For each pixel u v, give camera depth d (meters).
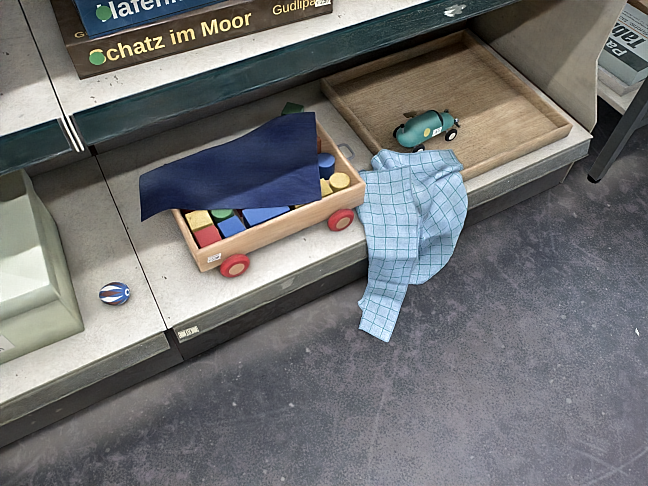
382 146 1.182
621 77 1.245
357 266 1.163
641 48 1.254
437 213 1.099
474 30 1.444
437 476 0.981
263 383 1.076
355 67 1.293
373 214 1.067
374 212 1.071
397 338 1.135
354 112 1.243
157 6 0.671
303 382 1.078
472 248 1.268
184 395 1.060
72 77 0.697
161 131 1.211
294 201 0.996
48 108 0.663
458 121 1.182
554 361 1.110
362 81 1.306
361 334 1.139
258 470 0.983
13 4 0.787
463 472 0.986
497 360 1.110
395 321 1.155
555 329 1.152
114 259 1.016
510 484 0.975
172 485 0.967
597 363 1.109
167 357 1.051
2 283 0.796
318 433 1.022
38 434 1.014
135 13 0.664
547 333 1.146
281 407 1.049
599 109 1.549
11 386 0.875
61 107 0.711
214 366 1.094
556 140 1.205
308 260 1.021
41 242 0.848
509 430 1.030
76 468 0.981
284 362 1.101
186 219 0.978
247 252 0.989
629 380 1.089
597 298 1.196
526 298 1.194
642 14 1.332
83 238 1.042
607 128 1.505
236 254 0.962
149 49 0.703
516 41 1.326
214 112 1.245
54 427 1.022
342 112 1.233
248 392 1.065
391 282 1.132
